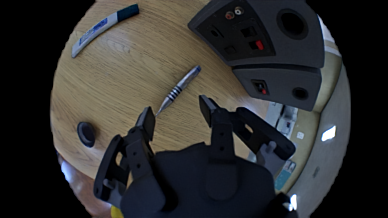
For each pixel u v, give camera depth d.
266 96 0.220
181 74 0.157
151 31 0.105
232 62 0.181
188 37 0.142
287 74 0.108
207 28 0.116
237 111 0.074
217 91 0.209
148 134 0.076
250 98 0.294
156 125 0.155
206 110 0.091
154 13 0.092
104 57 0.075
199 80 0.179
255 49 0.109
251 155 2.631
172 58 0.141
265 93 0.207
